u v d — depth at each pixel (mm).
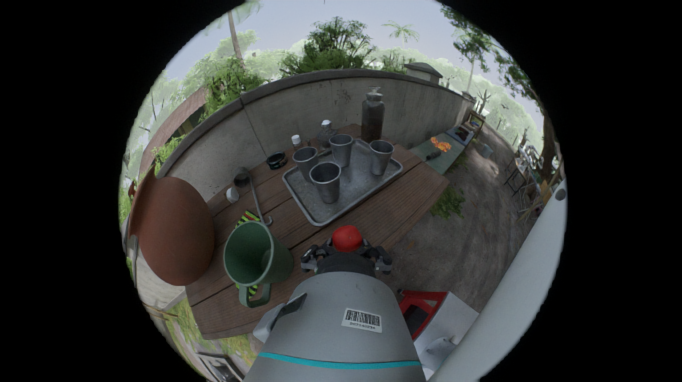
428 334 235
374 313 52
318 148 523
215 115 270
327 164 317
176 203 130
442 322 249
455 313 253
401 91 731
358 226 321
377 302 62
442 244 965
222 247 291
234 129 382
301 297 68
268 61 5746
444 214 1112
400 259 944
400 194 369
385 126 943
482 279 669
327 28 941
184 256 127
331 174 341
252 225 213
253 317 190
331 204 359
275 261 182
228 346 367
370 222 326
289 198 385
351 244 245
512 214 959
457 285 726
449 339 182
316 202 365
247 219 336
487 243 861
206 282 217
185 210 155
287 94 420
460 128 1412
